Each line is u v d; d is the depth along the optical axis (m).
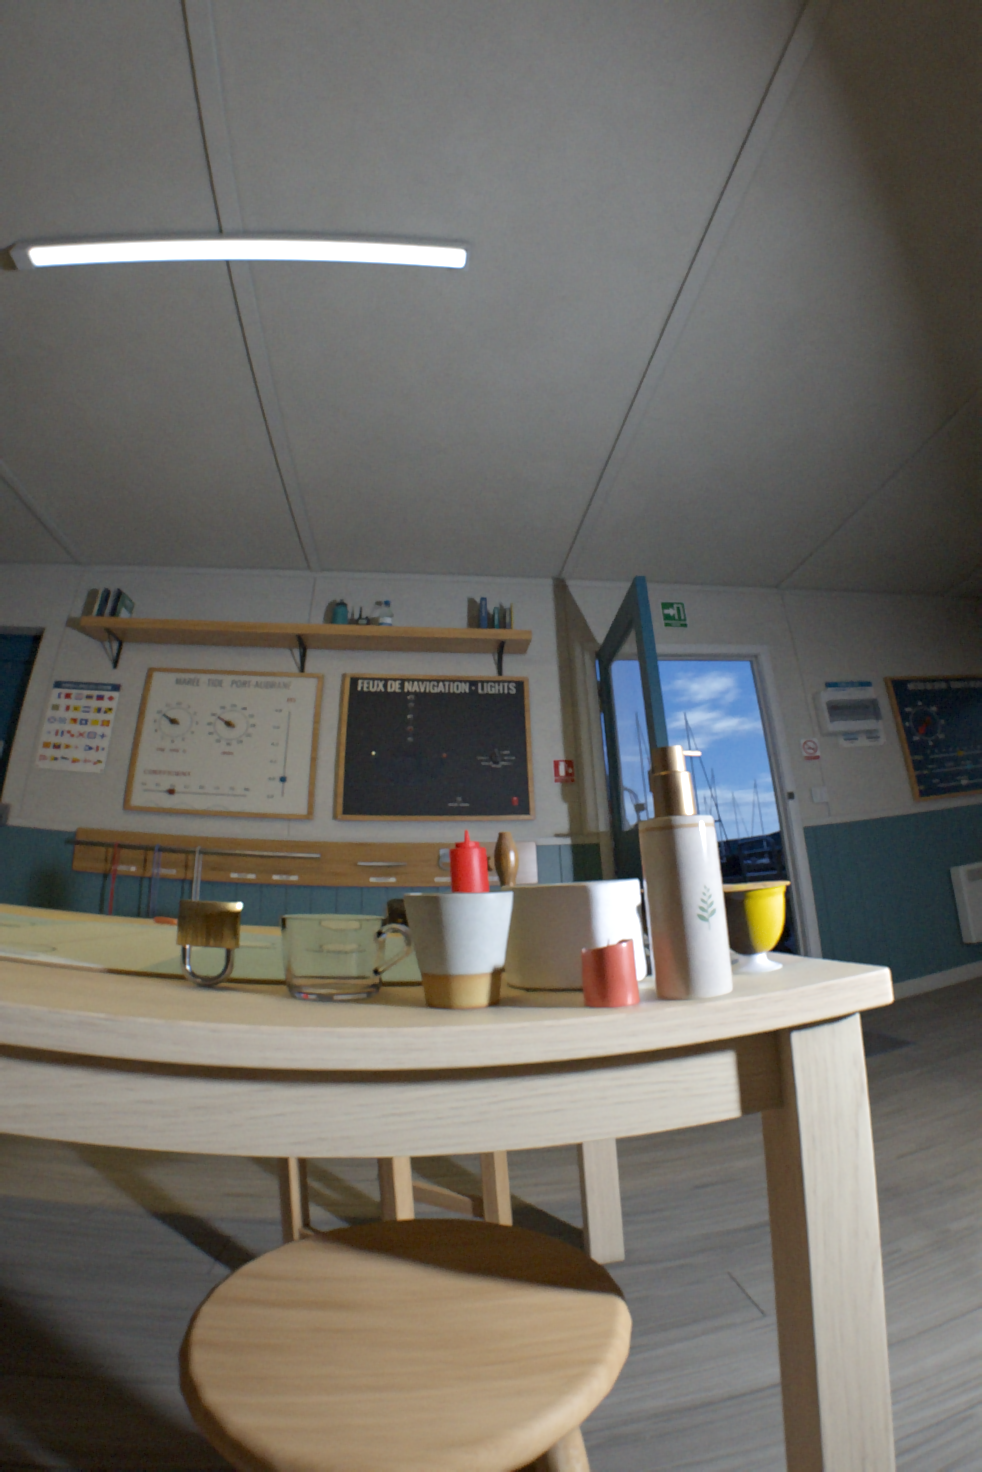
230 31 0.883
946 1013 2.083
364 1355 0.237
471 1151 0.320
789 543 3.043
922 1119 1.192
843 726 3.053
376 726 2.667
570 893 0.482
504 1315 0.285
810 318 1.743
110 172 1.119
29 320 1.464
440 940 0.399
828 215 1.402
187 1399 0.185
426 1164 1.193
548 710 2.902
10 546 2.567
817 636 3.394
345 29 0.921
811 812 2.874
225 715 2.571
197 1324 0.244
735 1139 1.266
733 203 1.369
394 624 2.969
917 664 3.437
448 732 2.717
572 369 1.929
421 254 1.428
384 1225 0.405
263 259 1.437
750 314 1.732
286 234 1.362
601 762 2.805
